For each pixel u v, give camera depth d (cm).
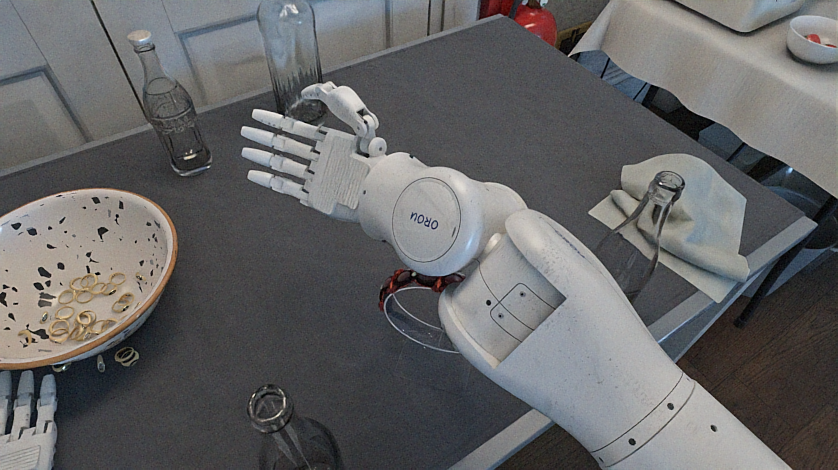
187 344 59.9
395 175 37.9
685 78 118.4
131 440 52.6
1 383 52.3
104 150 81.7
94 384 56.4
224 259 68.1
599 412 29.2
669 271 68.7
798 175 176.7
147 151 81.8
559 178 80.1
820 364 141.0
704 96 114.9
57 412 54.3
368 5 114.9
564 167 81.8
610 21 129.9
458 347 33.3
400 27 123.4
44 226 61.9
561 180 79.8
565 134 87.3
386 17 120.3
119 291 63.8
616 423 28.7
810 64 103.8
